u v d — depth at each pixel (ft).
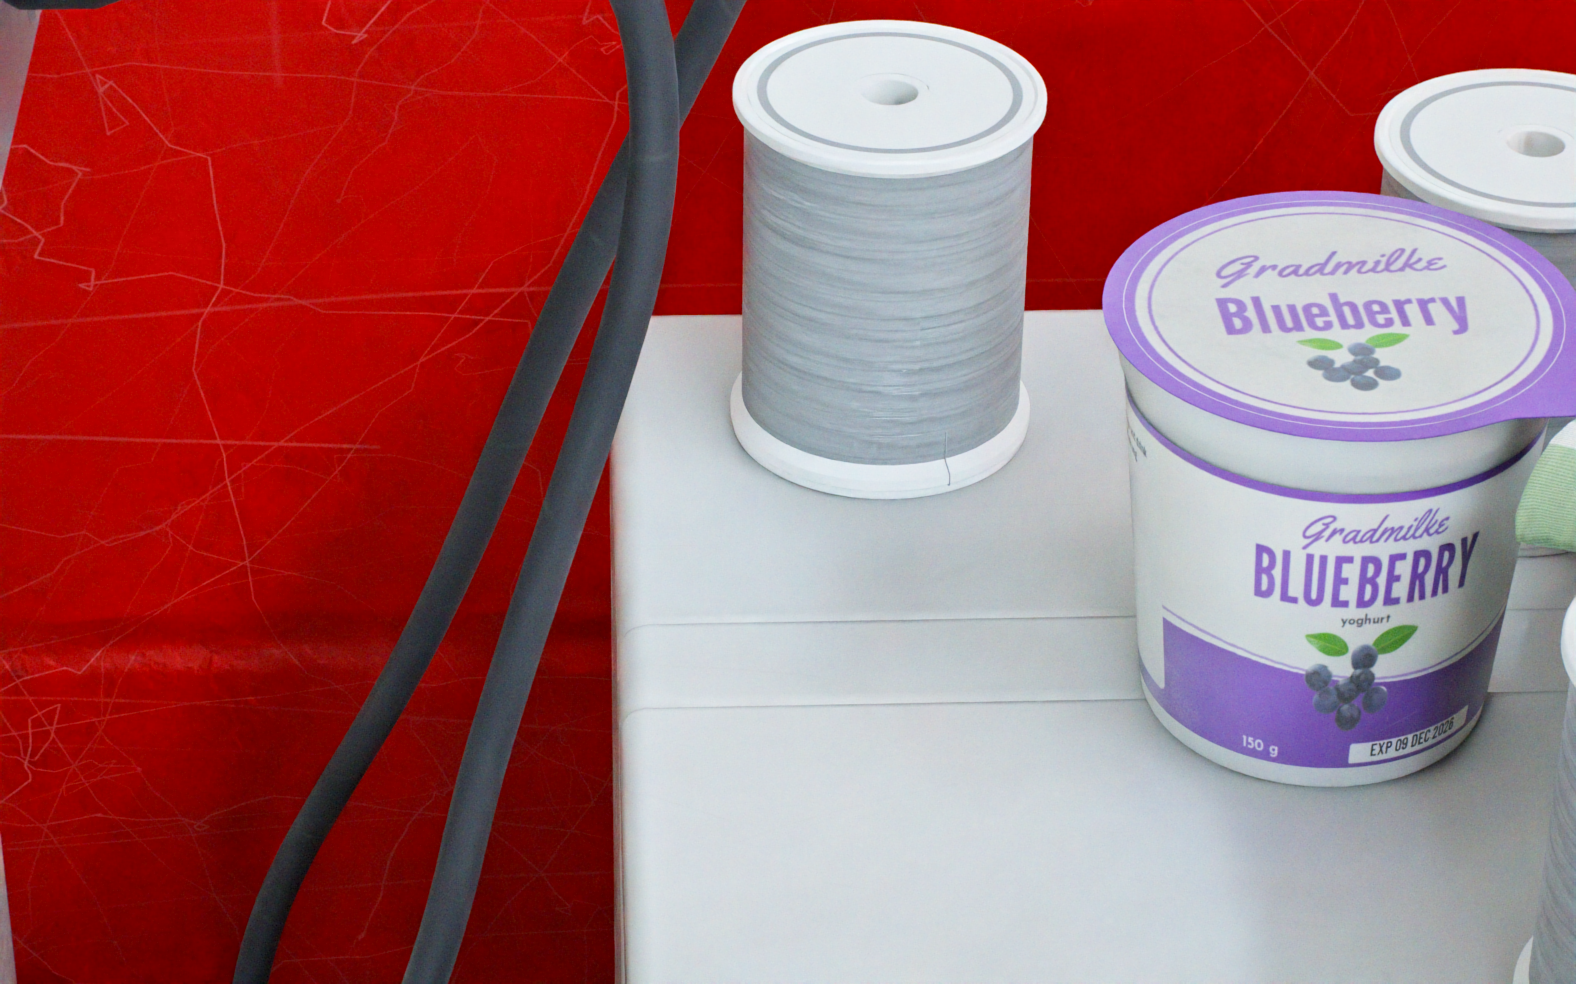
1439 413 1.853
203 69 2.526
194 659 2.761
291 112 2.545
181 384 2.645
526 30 2.523
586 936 2.906
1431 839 1.952
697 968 1.862
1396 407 1.858
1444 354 1.895
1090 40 2.547
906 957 1.871
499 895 2.882
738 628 2.091
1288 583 1.904
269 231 2.589
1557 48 2.567
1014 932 1.888
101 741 2.793
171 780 2.814
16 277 2.597
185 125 2.546
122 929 2.880
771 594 2.118
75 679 2.764
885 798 1.972
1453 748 2.000
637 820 1.958
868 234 2.114
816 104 2.140
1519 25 2.557
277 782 2.819
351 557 2.723
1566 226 2.049
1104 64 2.556
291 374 2.646
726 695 2.042
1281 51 2.558
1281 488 1.871
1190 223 1.996
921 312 2.140
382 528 2.712
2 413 2.650
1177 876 1.925
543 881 2.877
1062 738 2.016
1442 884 1.923
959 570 2.140
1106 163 2.594
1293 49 2.558
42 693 2.769
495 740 1.966
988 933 1.887
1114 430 2.259
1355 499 1.867
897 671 2.061
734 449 2.236
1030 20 2.537
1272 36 2.552
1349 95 2.577
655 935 1.882
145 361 2.635
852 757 2.000
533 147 2.567
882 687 2.050
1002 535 2.168
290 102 2.541
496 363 2.649
